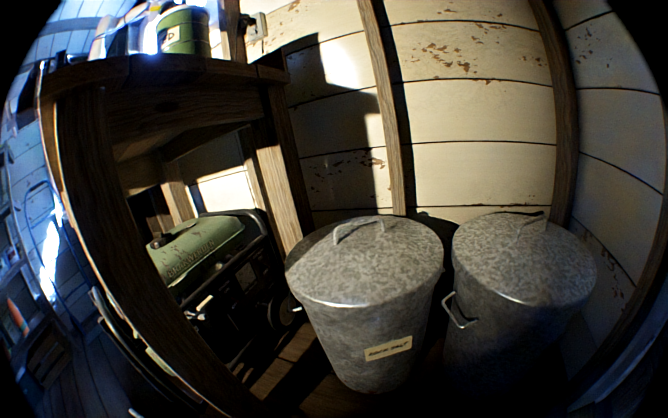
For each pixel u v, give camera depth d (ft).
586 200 1.042
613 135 0.510
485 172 1.800
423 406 1.441
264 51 1.929
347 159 2.267
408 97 1.755
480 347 1.100
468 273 1.061
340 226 1.448
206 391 0.954
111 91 0.519
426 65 1.545
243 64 1.192
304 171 2.507
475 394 1.275
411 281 1.097
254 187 2.490
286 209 2.076
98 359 1.872
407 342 1.269
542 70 1.047
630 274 0.425
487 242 1.177
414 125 1.862
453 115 1.679
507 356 0.941
